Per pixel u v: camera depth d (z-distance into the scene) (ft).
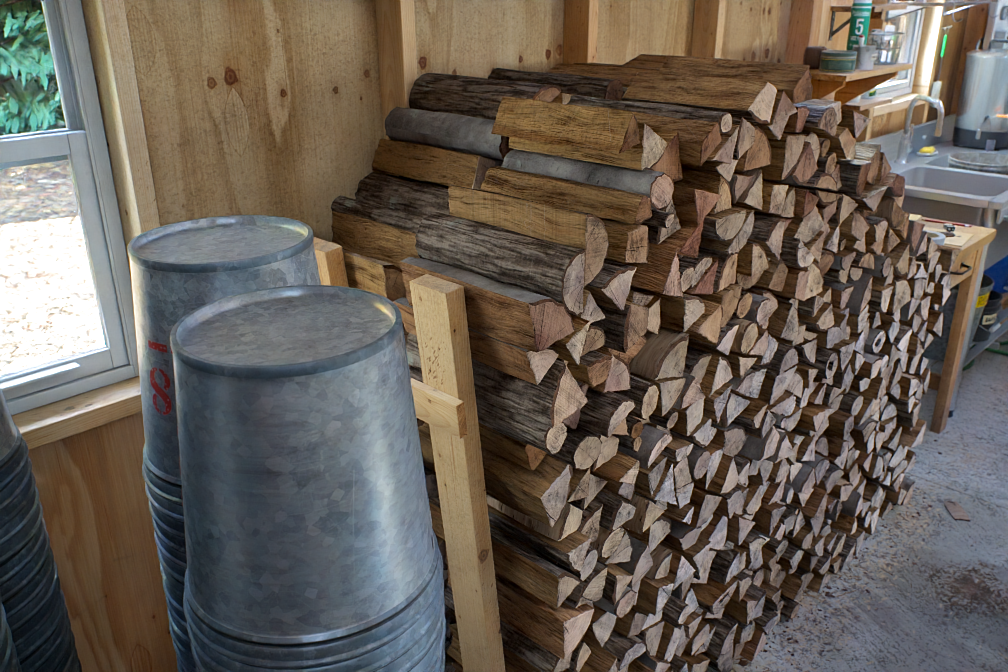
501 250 4.592
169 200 5.517
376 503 2.917
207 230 4.035
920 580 8.542
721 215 5.211
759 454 6.579
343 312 3.173
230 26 5.501
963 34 14.572
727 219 5.213
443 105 5.978
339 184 6.409
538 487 4.794
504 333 4.391
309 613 2.905
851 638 7.803
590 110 4.648
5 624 3.280
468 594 5.410
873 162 6.643
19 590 4.131
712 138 4.890
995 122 13.302
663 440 5.396
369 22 6.225
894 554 8.927
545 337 4.288
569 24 7.602
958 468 10.467
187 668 4.305
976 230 10.264
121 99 4.868
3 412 4.027
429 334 4.635
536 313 4.215
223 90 5.580
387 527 2.975
